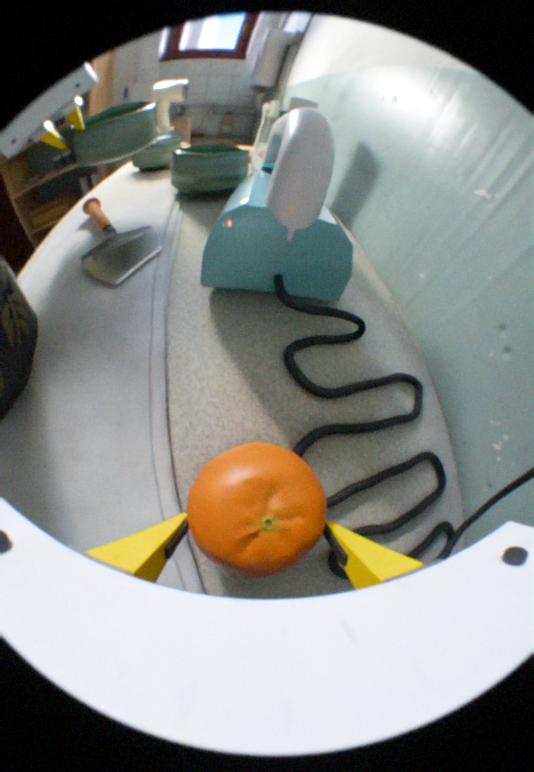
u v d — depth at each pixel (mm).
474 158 59
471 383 144
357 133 168
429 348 190
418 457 137
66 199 581
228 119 591
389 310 203
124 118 63
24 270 120
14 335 60
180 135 592
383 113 106
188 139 628
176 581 78
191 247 175
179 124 531
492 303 111
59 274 129
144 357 123
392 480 132
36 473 74
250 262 126
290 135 61
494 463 116
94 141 69
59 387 100
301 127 57
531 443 83
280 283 131
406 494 130
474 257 114
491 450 121
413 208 157
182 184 190
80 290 129
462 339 149
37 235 660
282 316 163
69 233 153
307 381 138
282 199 89
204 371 132
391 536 115
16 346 63
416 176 131
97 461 93
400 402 159
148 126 96
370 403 151
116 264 140
